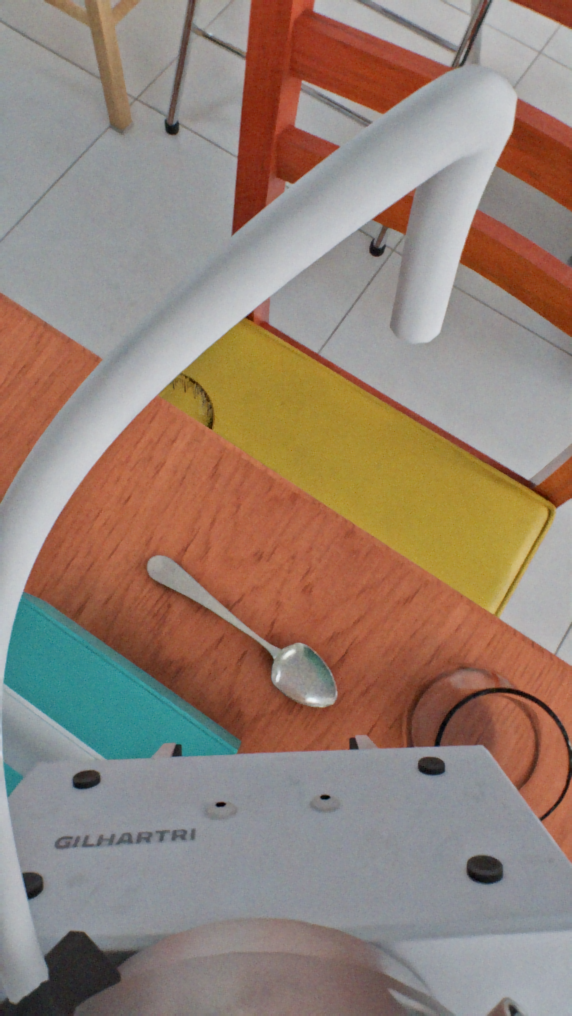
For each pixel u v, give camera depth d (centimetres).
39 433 39.1
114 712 29.6
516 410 122.9
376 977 8.4
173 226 130.3
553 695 36.4
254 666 36.1
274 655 35.3
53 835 13.2
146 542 37.7
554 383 124.6
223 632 36.5
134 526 37.9
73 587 36.9
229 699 35.6
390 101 48.9
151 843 12.9
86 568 37.2
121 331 123.9
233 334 74.4
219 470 39.0
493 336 126.7
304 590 37.3
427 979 10.3
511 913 10.6
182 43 123.2
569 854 34.3
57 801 14.6
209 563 37.5
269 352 73.9
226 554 37.7
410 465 71.0
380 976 8.5
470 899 11.0
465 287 129.3
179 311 5.1
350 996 7.9
